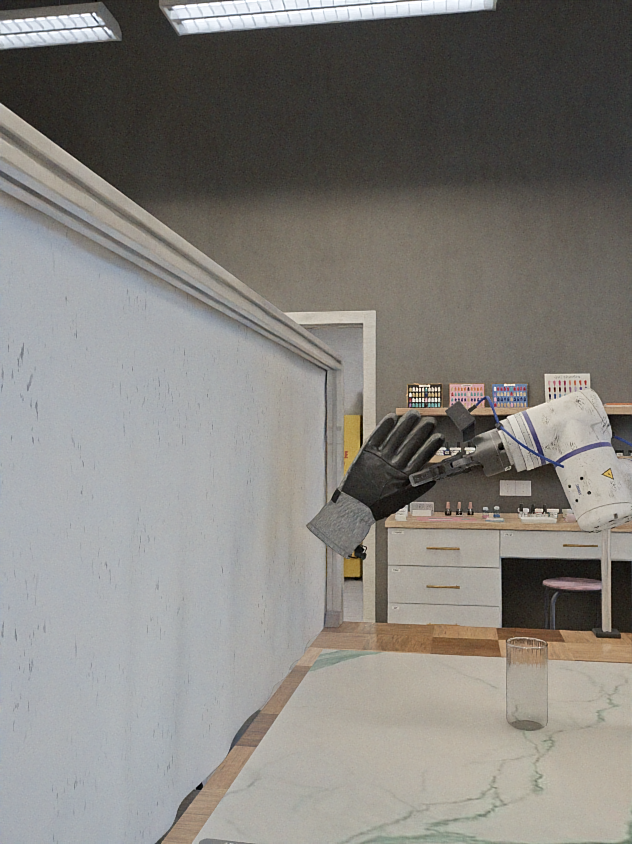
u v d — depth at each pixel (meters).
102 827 0.840
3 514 0.660
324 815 1.056
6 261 0.667
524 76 4.570
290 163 4.771
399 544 4.021
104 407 0.855
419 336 4.628
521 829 1.019
